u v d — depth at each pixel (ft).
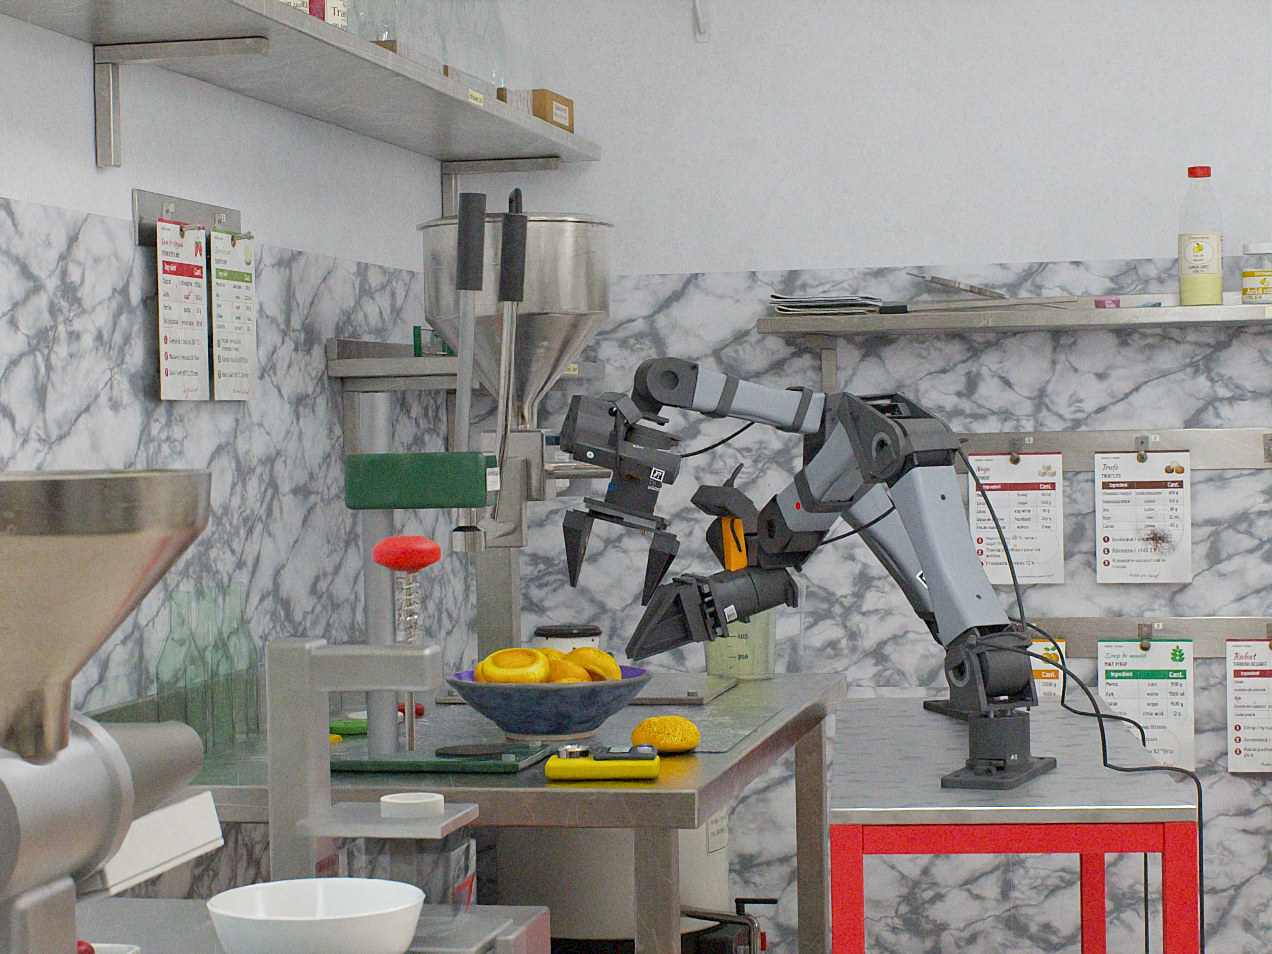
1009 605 13.762
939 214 13.797
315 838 5.946
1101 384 13.638
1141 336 13.590
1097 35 13.608
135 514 3.691
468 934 5.910
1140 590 13.621
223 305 10.493
